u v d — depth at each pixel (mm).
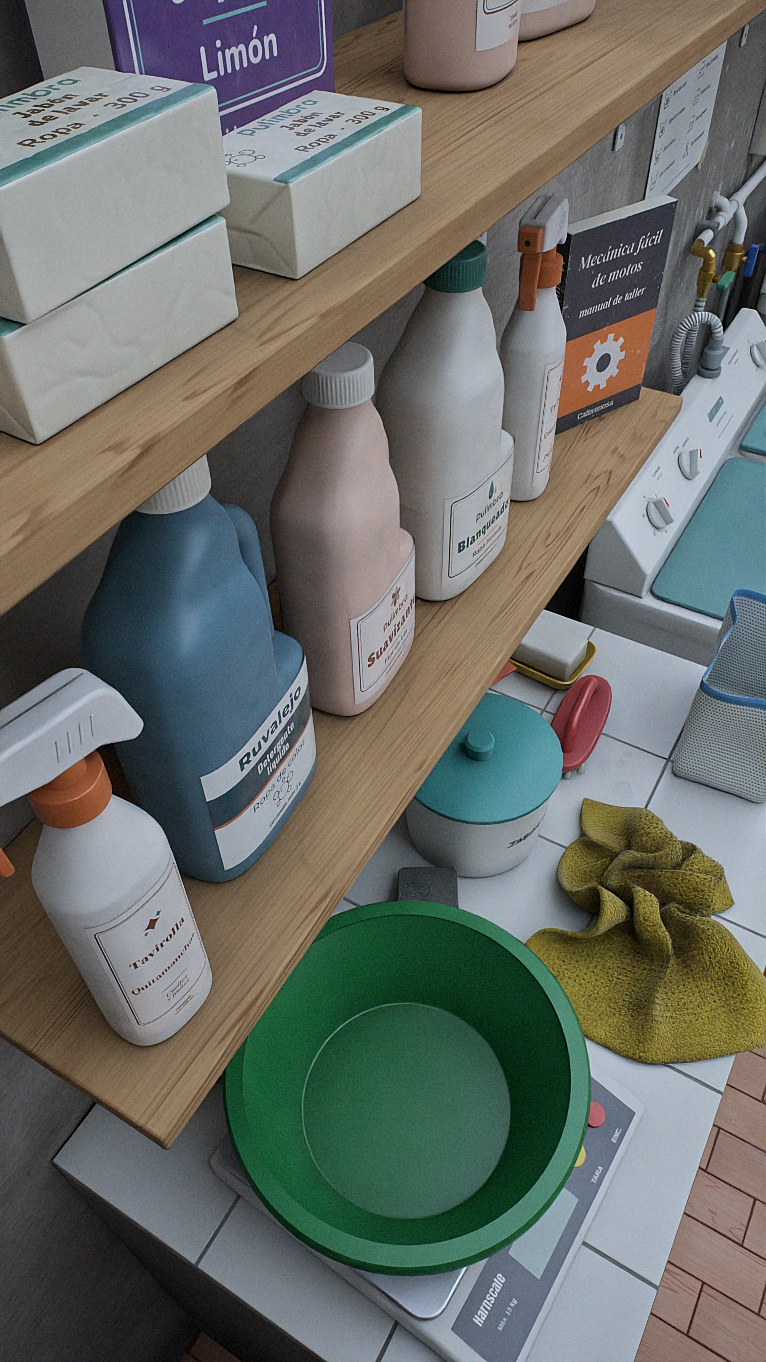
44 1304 970
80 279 285
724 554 1496
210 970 572
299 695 605
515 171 464
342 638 658
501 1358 733
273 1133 762
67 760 393
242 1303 795
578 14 646
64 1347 1054
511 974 830
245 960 588
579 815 1119
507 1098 833
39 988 577
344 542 599
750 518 1558
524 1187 710
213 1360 1450
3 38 442
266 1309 783
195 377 328
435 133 502
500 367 701
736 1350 1447
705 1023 938
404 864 1076
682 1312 1482
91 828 423
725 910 1029
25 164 258
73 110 292
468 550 785
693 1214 1577
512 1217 682
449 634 786
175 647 476
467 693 740
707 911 982
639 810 1099
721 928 965
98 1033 557
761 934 1009
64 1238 954
